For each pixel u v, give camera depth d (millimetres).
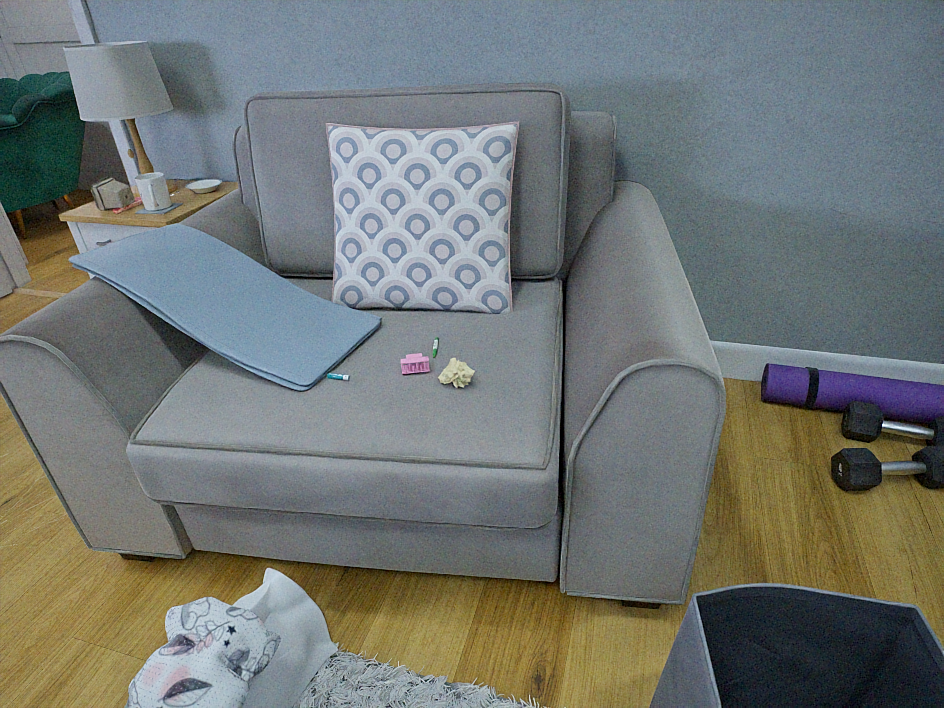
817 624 852
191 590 1262
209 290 1209
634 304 997
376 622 1179
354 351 1194
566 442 1009
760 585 835
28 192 3164
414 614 1190
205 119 1924
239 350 1115
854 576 1219
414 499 966
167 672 830
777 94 1436
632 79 1510
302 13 1662
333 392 1071
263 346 1140
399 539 1133
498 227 1252
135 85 1685
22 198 3151
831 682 904
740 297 1719
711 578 1231
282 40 1718
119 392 1069
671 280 1068
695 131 1530
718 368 883
